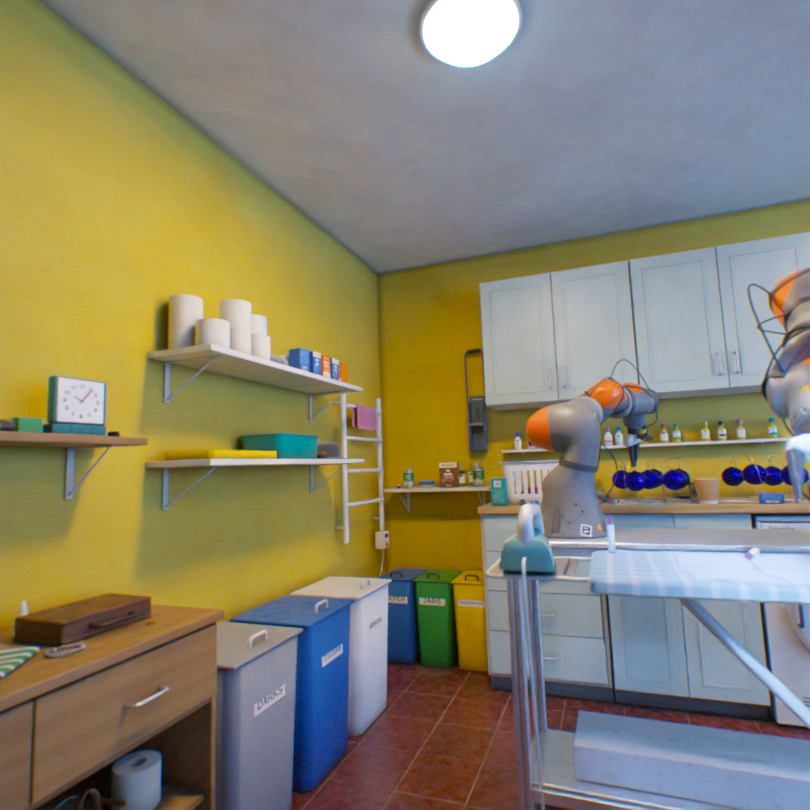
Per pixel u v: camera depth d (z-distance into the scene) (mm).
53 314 1448
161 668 1176
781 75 1874
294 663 1765
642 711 2332
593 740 1633
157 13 1532
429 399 3443
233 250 2198
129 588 1612
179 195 1928
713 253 2643
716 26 1650
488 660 2599
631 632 2372
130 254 1704
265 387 2339
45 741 930
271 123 2035
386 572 3434
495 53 1640
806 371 1096
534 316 2930
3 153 1353
